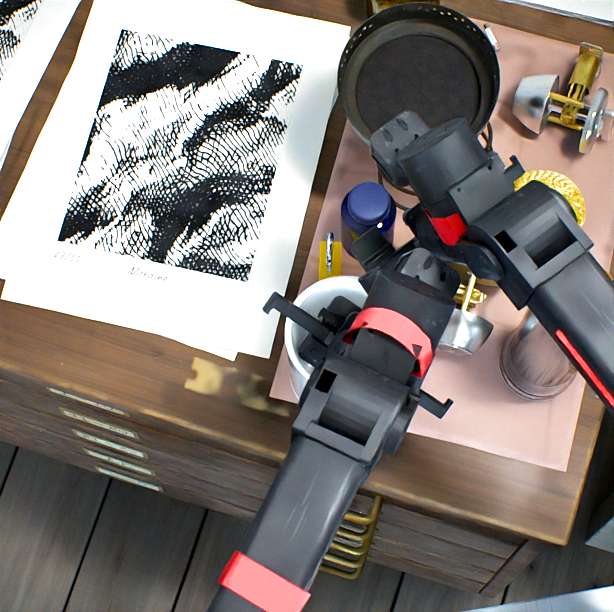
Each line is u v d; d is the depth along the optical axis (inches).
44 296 59.80
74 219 60.83
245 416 58.37
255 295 59.77
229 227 60.68
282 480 39.78
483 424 58.10
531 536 57.03
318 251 60.44
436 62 56.92
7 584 80.54
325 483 39.77
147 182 61.32
